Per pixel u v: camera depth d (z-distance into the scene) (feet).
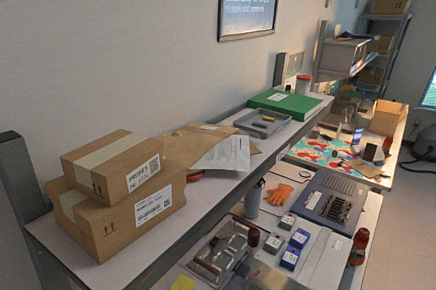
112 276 1.673
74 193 1.802
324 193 4.716
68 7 2.032
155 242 1.920
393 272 7.185
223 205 2.407
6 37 1.795
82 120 2.388
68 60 2.143
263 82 5.186
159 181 1.950
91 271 1.699
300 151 6.721
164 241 1.930
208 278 3.563
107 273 1.690
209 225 2.381
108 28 2.337
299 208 4.350
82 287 1.656
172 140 3.083
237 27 3.907
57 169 2.329
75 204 1.709
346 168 6.085
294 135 3.605
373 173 5.876
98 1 2.199
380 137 7.572
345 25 9.194
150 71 2.851
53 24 1.983
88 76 2.316
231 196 2.492
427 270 7.346
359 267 3.789
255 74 4.819
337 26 7.309
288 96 4.593
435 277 7.206
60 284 2.462
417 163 12.231
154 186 1.908
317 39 7.124
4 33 1.784
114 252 1.800
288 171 5.911
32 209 2.051
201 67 3.521
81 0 2.092
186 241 2.054
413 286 6.908
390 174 5.926
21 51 1.874
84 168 1.669
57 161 2.308
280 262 3.179
